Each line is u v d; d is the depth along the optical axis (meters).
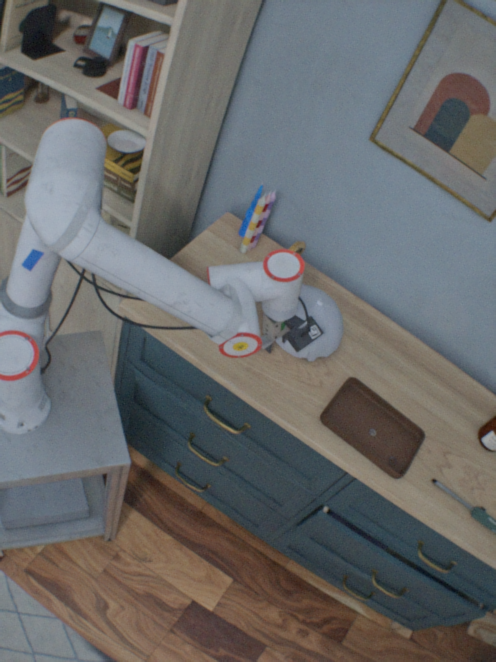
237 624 1.682
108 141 1.326
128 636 1.554
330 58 1.128
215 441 1.492
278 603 1.766
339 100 1.192
